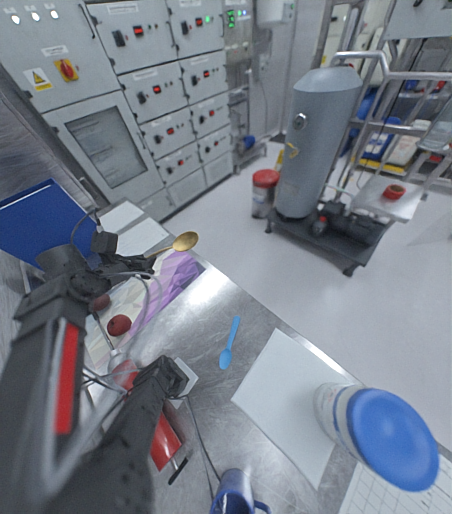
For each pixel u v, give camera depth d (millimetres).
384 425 242
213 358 484
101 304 581
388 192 1054
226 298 589
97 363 508
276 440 372
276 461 354
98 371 497
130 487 134
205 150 2078
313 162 1149
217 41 1553
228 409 414
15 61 889
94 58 1087
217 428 396
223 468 356
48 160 773
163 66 1369
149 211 1962
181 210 2365
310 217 1680
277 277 1593
